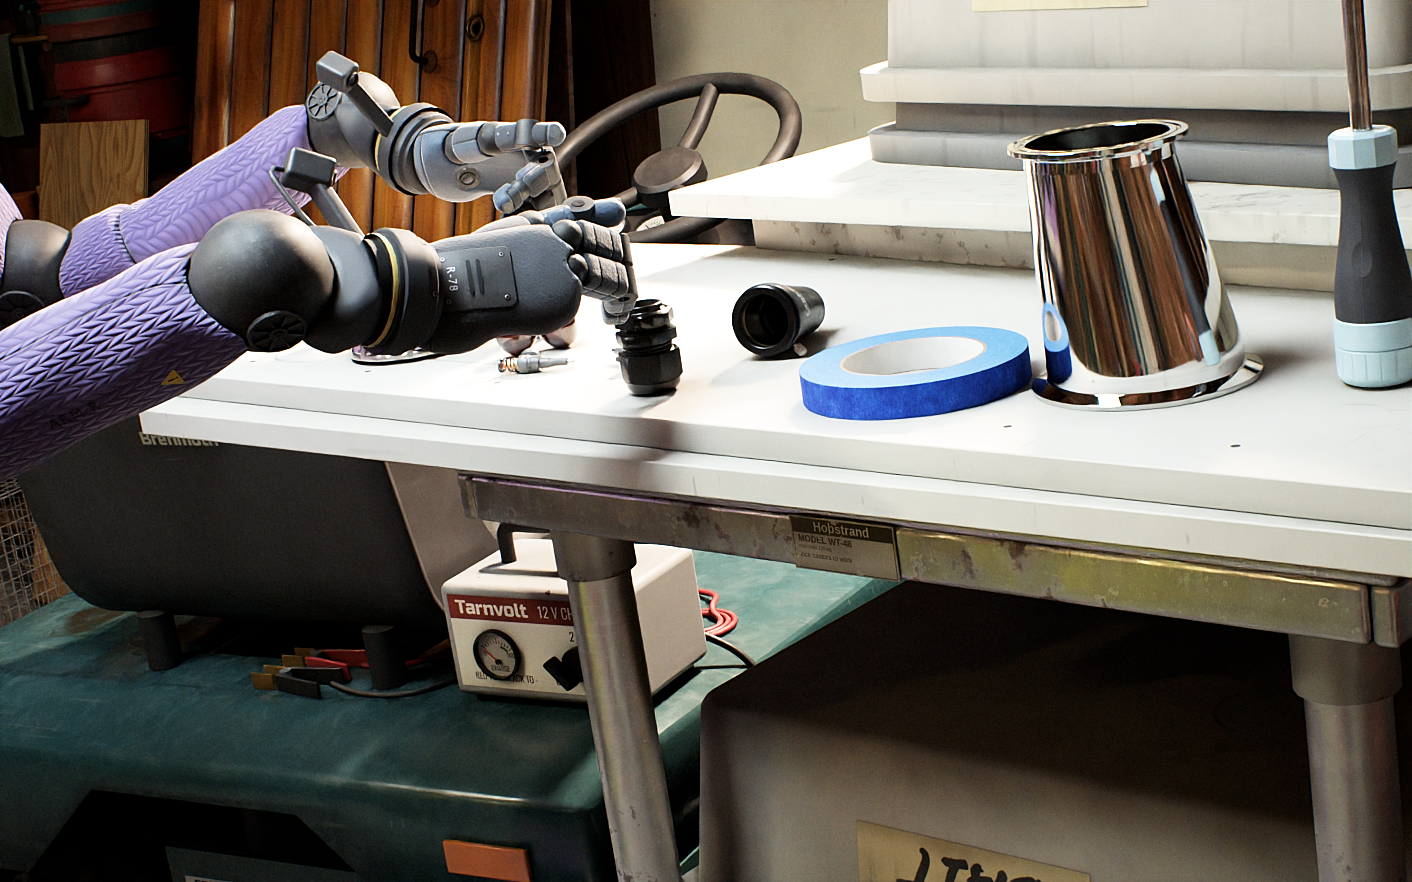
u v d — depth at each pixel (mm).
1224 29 1361
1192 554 1012
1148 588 1034
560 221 1181
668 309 1270
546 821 1808
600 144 4079
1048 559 1069
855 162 1666
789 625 2043
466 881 1867
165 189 1647
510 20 3542
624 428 1246
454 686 2000
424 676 2037
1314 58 1307
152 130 4549
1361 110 1052
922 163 1603
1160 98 1390
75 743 2082
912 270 1516
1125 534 1017
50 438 1094
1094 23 1453
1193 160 1381
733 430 1188
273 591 2037
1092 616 1503
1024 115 1531
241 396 1498
